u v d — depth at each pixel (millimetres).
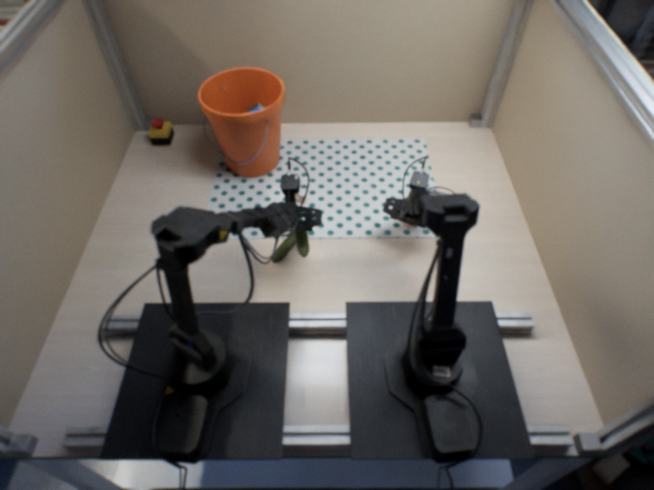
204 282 1272
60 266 1230
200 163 1591
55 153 1211
